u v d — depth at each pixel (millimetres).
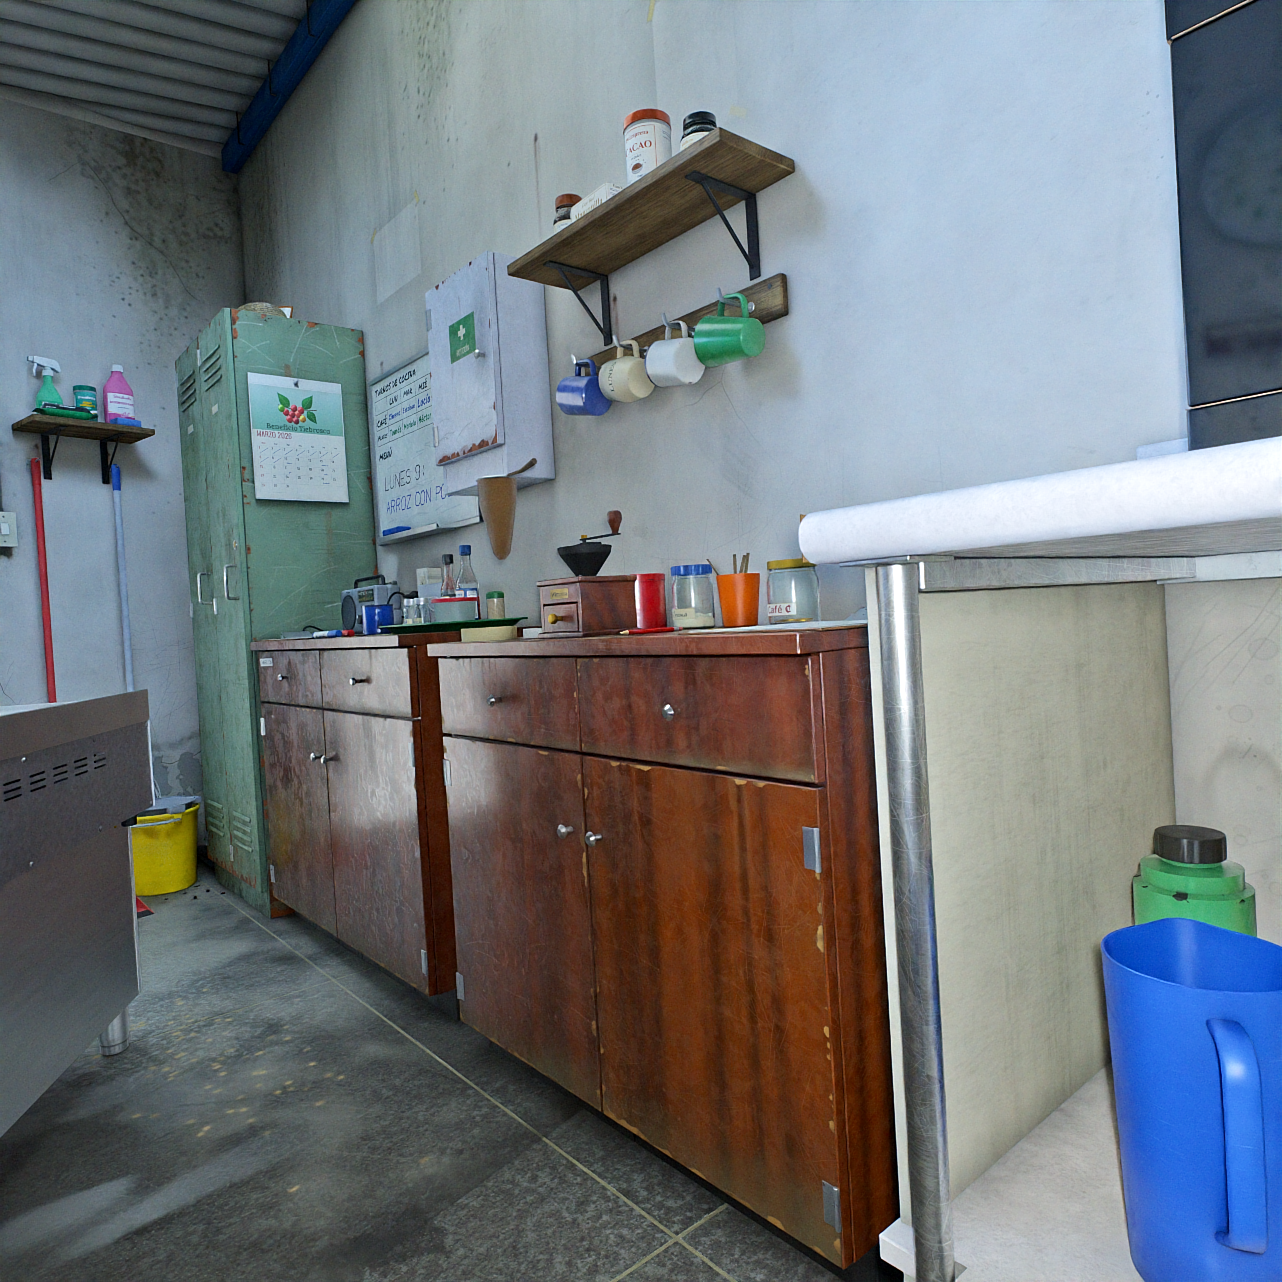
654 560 1791
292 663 2329
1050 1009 851
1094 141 1104
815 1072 1011
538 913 1449
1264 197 687
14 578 3019
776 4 1475
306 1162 1380
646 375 1691
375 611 2320
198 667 2989
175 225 3499
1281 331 684
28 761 1372
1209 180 715
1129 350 1086
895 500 606
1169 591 1066
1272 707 992
